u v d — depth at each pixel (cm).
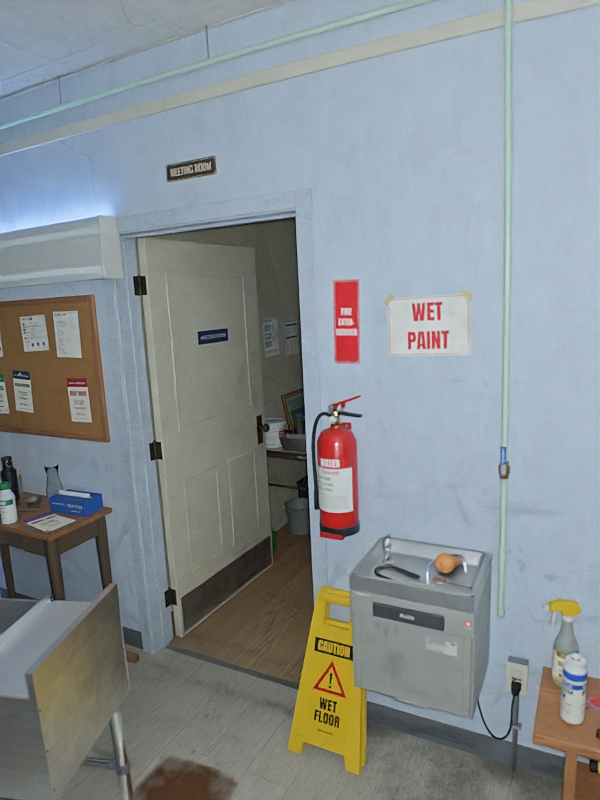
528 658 192.5
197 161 218.0
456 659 170.7
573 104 157.3
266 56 197.3
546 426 176.5
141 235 245.2
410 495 202.1
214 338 304.1
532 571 186.6
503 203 170.6
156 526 277.1
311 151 196.0
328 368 208.1
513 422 181.0
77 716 155.8
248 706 240.6
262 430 350.3
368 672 186.4
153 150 226.9
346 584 221.4
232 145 209.9
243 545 337.9
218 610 318.8
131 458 262.8
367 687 187.6
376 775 201.5
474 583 171.7
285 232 423.9
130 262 254.5
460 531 195.8
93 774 207.2
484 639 187.5
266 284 402.3
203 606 306.2
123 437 262.0
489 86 166.4
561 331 169.6
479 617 173.8
